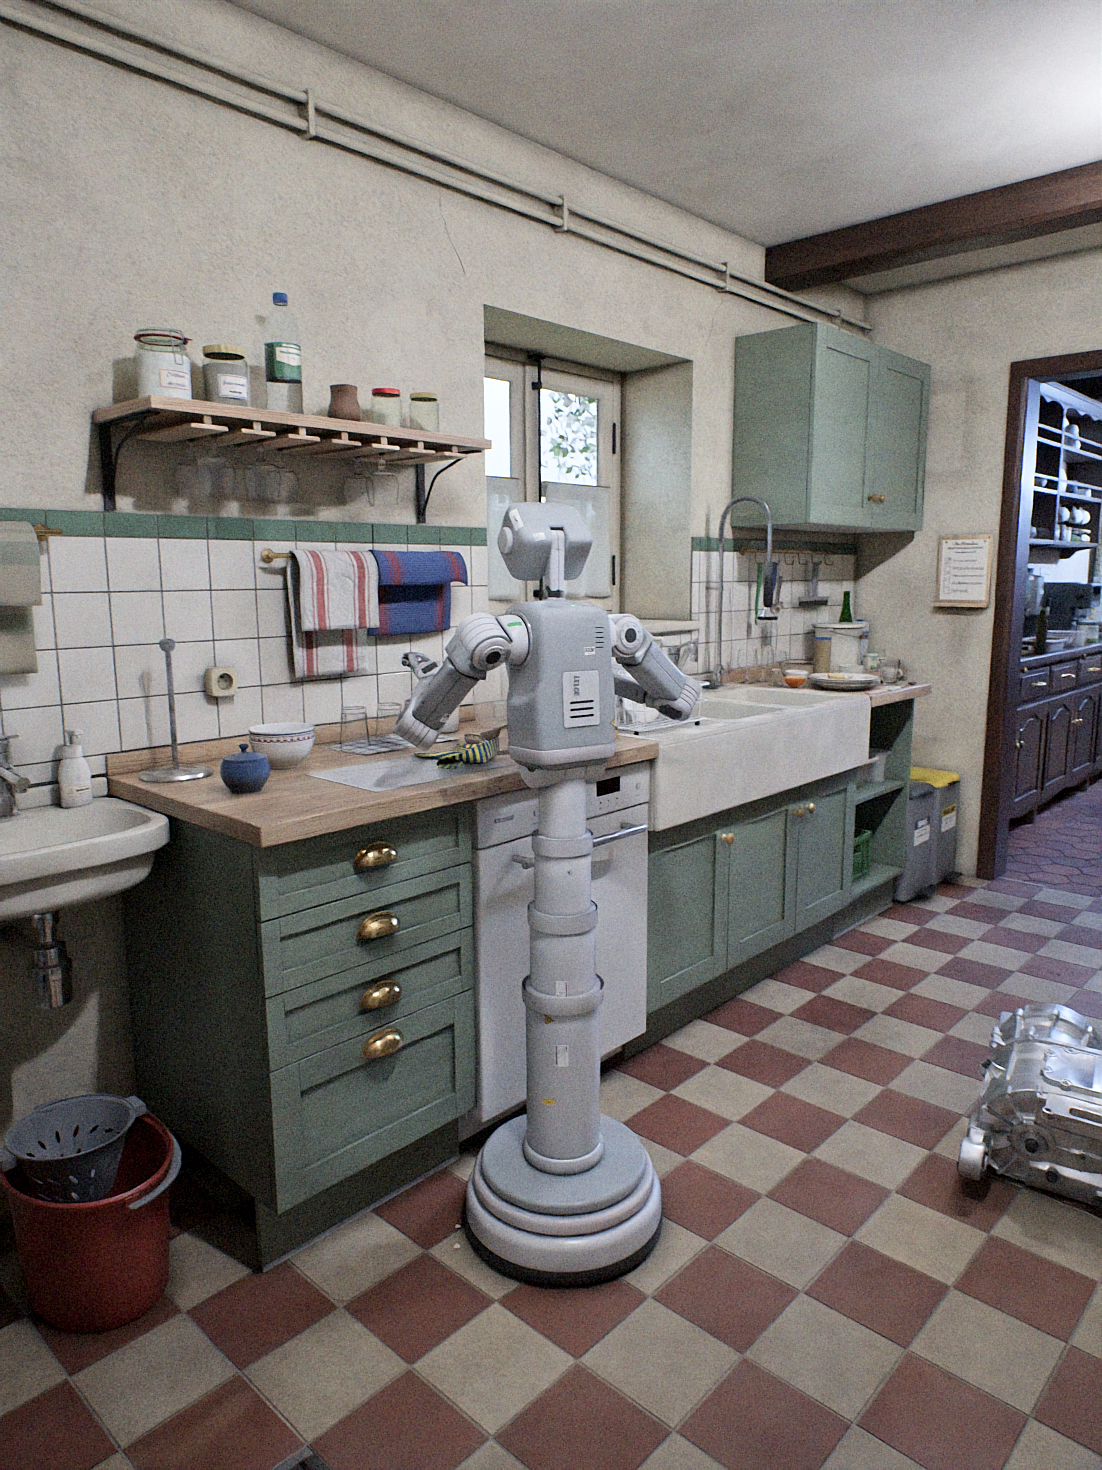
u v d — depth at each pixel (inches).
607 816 92.53
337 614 90.82
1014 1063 85.27
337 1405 61.09
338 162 90.11
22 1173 72.59
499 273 105.92
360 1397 61.68
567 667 68.80
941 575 163.73
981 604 158.82
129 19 75.46
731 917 112.18
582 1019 73.18
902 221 129.00
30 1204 64.93
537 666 68.36
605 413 139.88
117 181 76.10
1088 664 216.23
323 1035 71.44
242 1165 72.97
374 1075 75.82
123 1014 83.73
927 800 154.45
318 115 88.11
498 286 106.02
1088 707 220.74
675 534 138.66
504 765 83.54
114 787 79.39
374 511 97.25
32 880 63.90
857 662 171.37
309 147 87.80
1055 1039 86.33
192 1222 78.46
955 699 165.20
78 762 75.73
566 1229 70.82
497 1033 84.49
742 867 113.40
